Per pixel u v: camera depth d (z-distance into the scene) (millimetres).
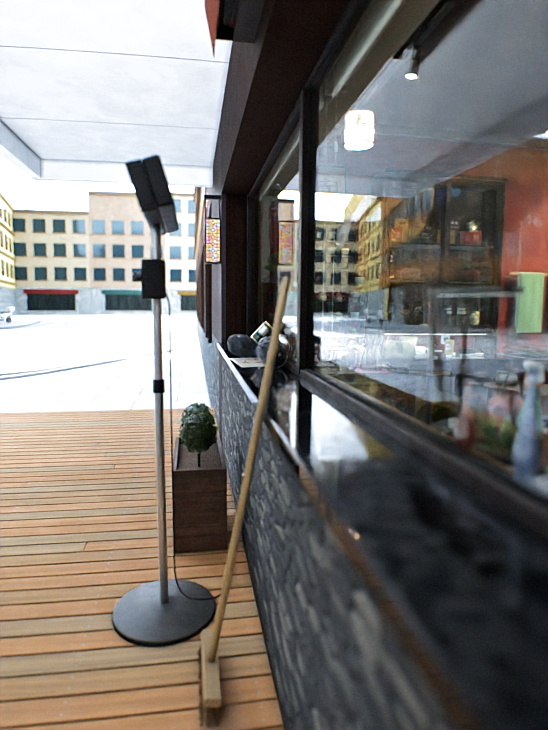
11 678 1457
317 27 1492
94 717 1326
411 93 3333
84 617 1771
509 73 2994
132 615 1747
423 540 610
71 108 3696
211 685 1336
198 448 2287
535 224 4317
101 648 1612
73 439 4152
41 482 3132
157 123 4026
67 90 3376
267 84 1898
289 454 1023
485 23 2458
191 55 2903
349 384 2426
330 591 861
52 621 1741
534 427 745
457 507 711
